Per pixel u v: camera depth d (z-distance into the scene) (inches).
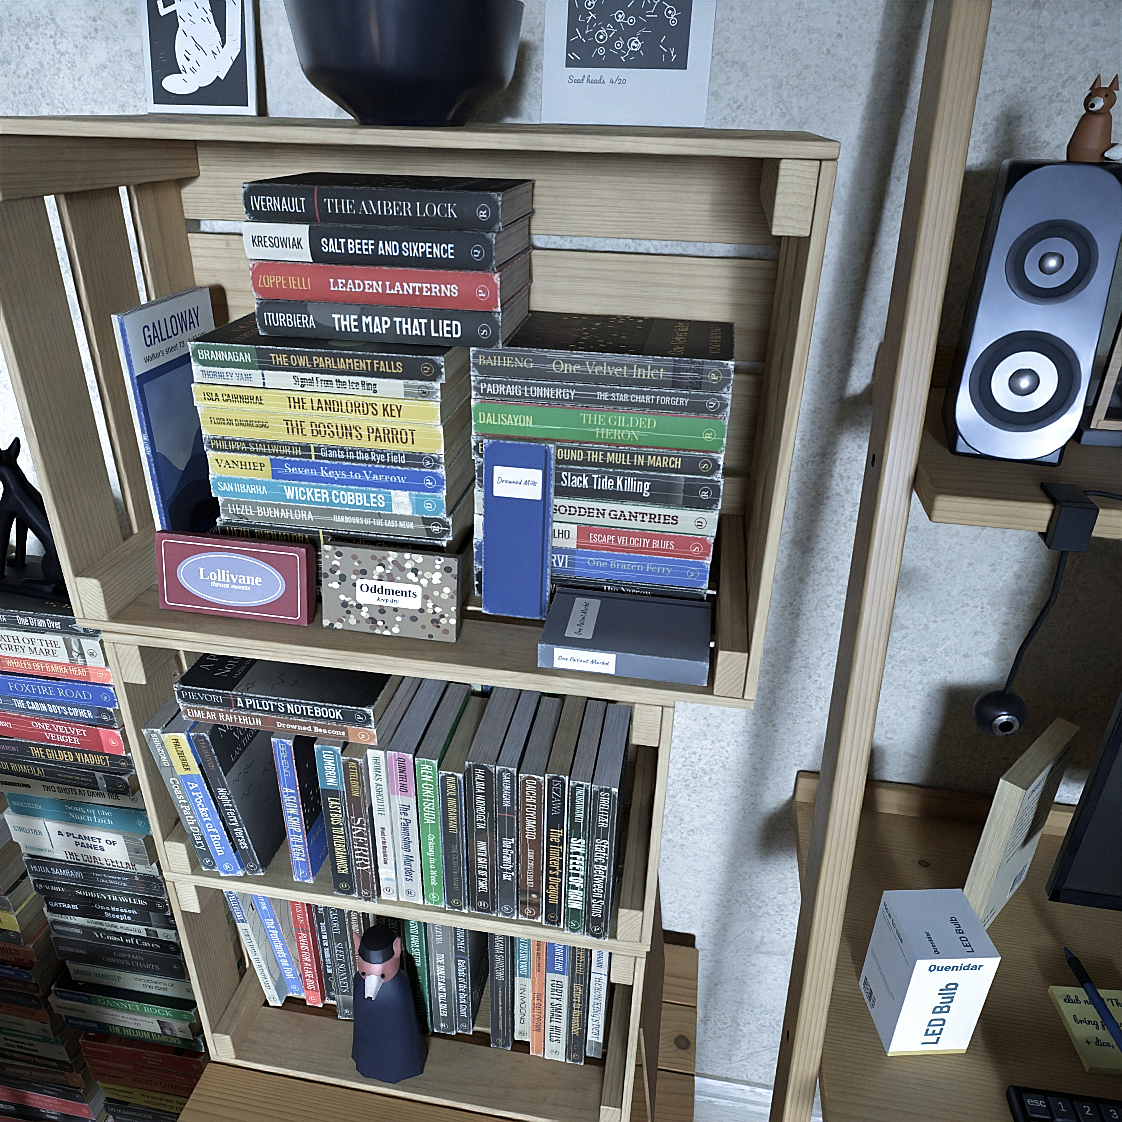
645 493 27.19
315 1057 38.34
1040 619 22.55
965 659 35.43
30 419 25.06
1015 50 26.11
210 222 32.65
